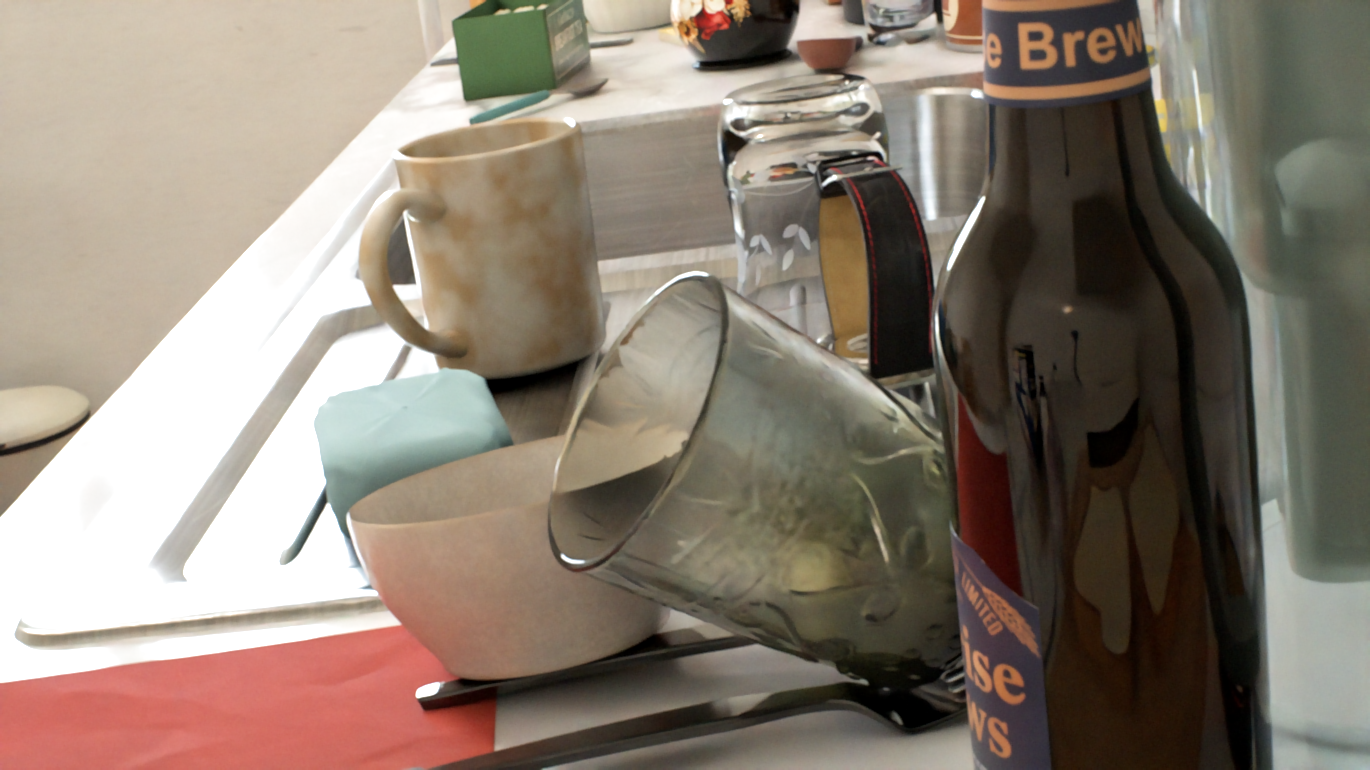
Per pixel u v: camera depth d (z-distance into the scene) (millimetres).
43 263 3253
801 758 556
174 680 657
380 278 891
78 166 3207
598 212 1465
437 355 925
